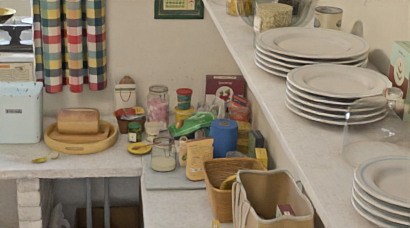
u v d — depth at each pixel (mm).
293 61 1617
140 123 3341
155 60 3592
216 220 2695
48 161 3130
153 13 3500
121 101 3546
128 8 3476
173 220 2691
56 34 3336
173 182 2946
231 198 2622
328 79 1506
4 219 3818
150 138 3353
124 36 3525
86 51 3505
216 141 3027
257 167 2855
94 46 3397
